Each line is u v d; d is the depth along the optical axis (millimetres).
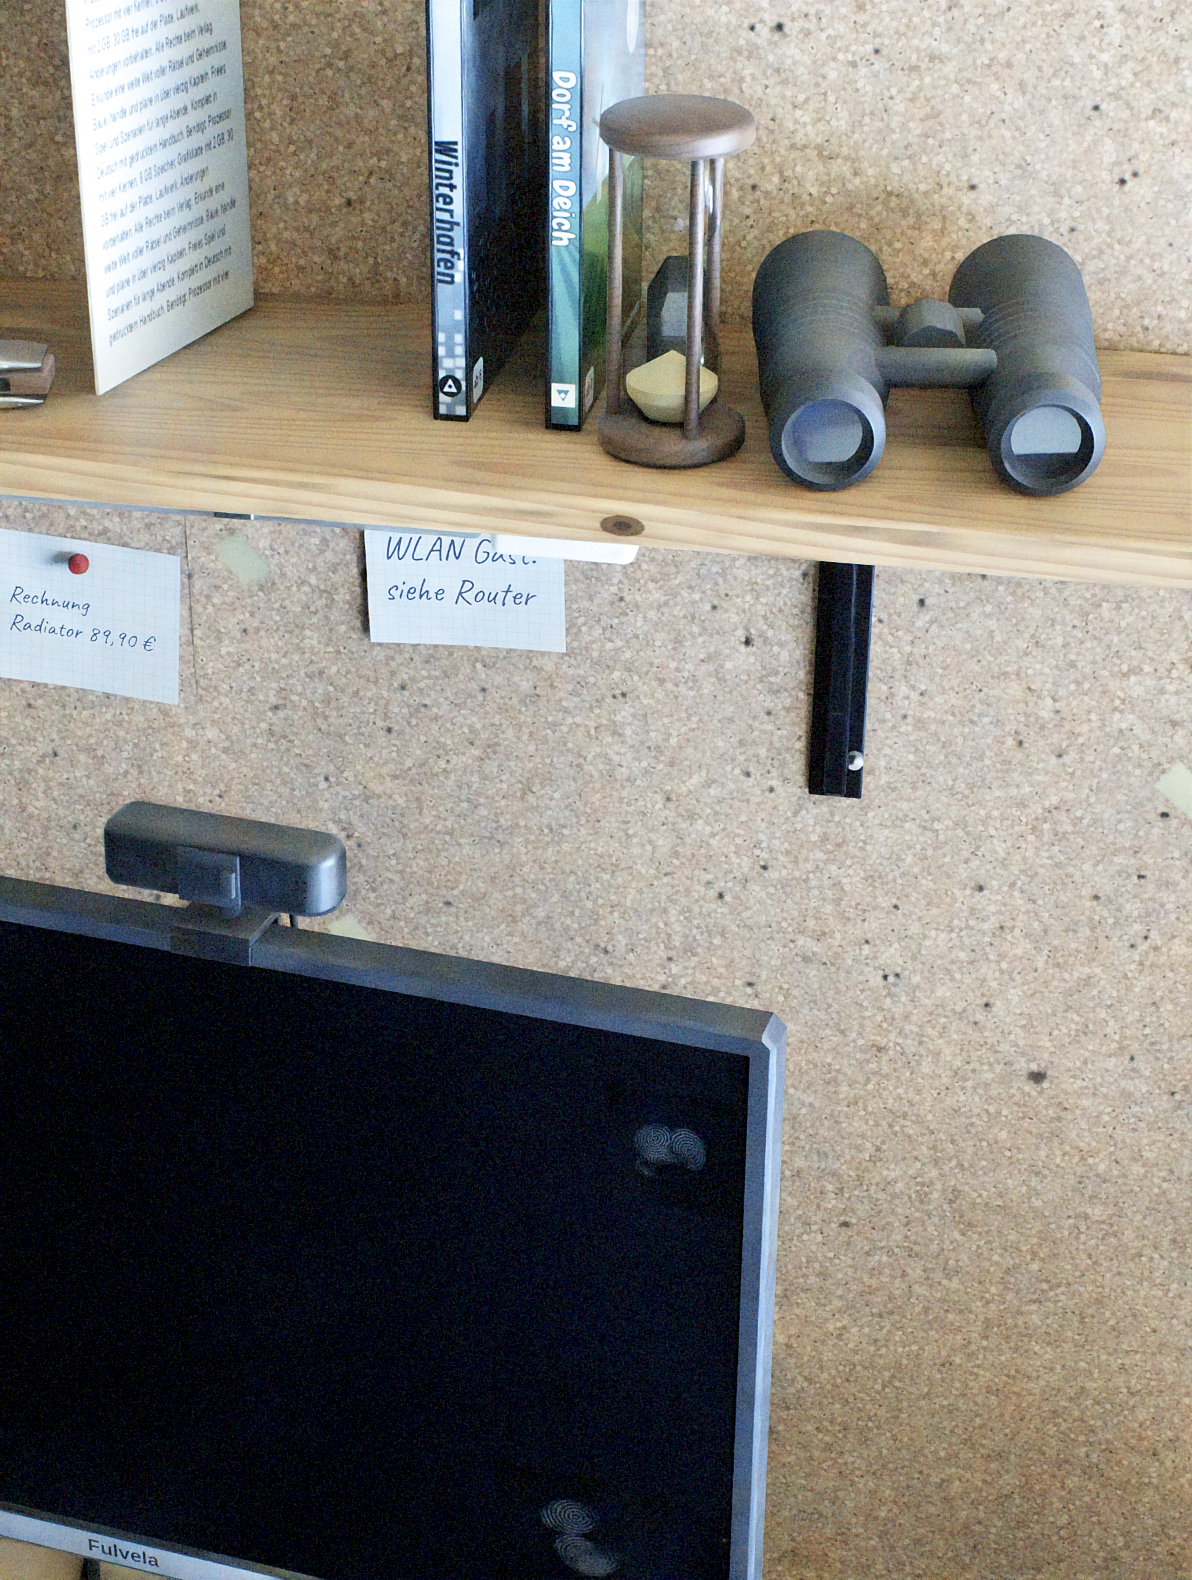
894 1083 1369
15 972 1086
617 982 1373
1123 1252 1389
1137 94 1133
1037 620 1245
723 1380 1067
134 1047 1084
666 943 1358
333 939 1044
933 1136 1379
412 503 1054
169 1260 1128
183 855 1030
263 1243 1108
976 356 1055
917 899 1320
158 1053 1082
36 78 1218
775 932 1343
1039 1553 1486
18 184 1242
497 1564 1147
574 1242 1060
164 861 1038
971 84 1143
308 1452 1152
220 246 1187
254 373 1152
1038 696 1261
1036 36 1130
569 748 1319
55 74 1216
